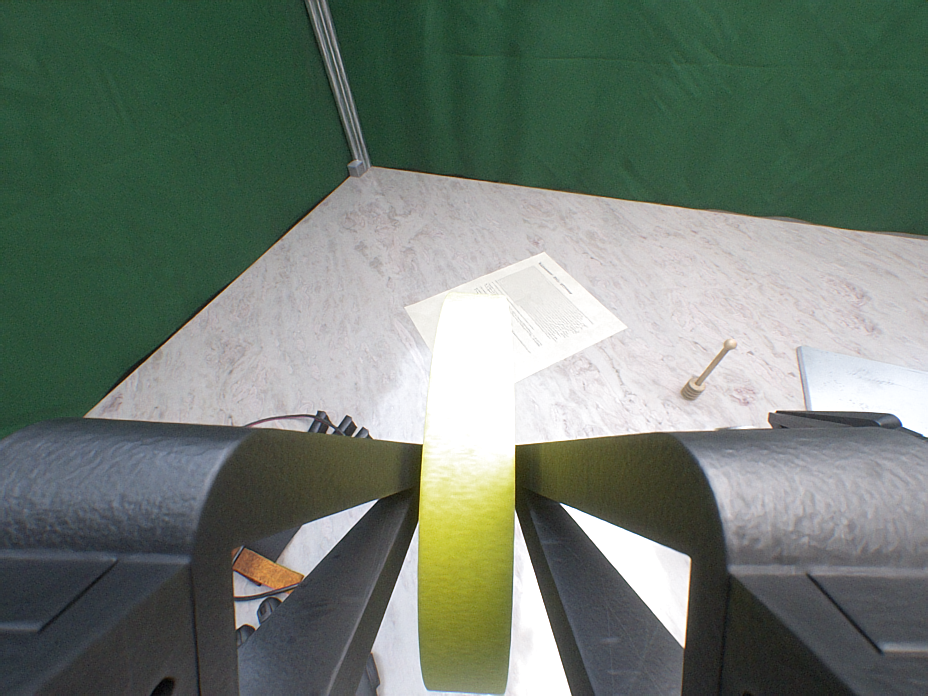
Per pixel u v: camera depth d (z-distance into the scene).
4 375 0.423
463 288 0.612
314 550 0.383
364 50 0.711
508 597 0.070
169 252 0.561
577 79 0.628
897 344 0.492
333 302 0.612
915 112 0.511
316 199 0.812
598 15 0.558
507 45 0.626
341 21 0.685
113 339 0.522
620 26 0.557
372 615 0.058
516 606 0.343
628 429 0.442
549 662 0.317
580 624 0.052
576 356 0.513
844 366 0.467
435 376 0.081
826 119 0.549
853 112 0.539
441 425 0.075
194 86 0.532
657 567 0.354
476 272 0.636
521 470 0.083
